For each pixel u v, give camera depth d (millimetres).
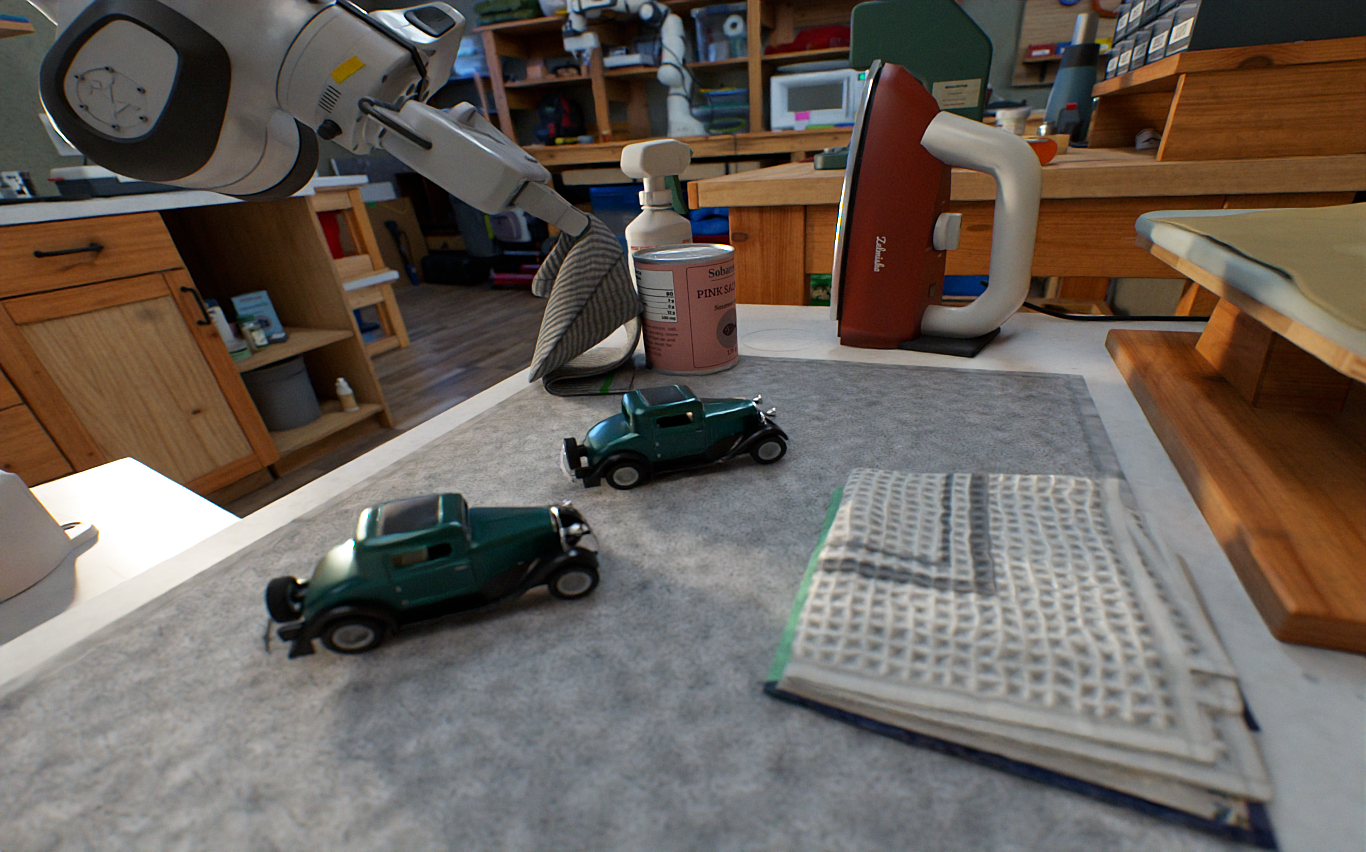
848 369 492
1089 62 1162
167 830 175
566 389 473
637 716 202
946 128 466
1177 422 348
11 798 187
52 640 257
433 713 207
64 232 1294
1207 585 249
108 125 355
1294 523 257
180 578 292
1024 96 3342
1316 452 309
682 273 454
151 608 266
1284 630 217
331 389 2172
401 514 238
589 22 3514
